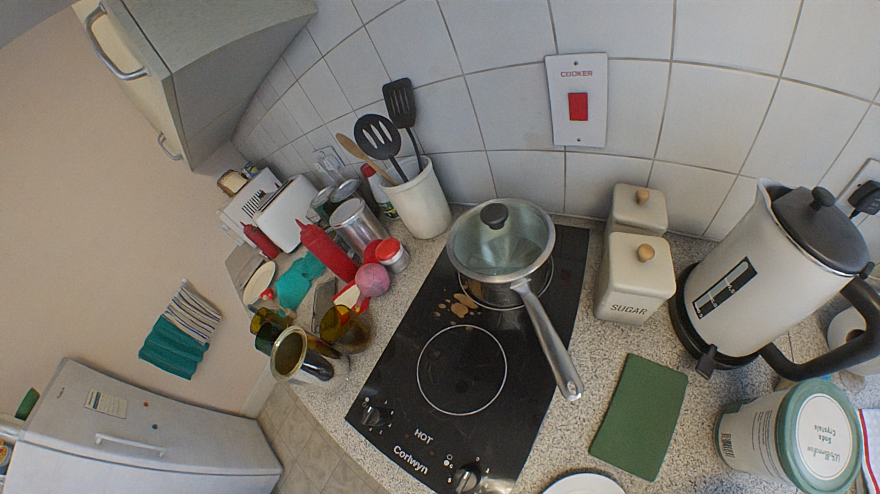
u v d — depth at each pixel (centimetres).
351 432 30.4
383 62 34.0
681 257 28.2
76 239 34.8
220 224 106.9
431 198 46.9
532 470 20.1
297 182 70.9
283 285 58.6
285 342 35.2
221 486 57.9
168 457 42.0
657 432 16.0
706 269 18.4
